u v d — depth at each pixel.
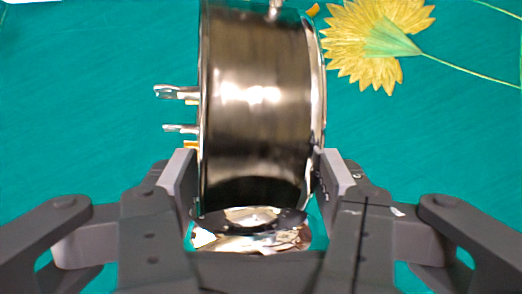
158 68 0.330
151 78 0.330
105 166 0.329
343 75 0.327
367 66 0.327
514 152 0.324
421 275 0.109
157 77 0.330
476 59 0.326
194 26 0.330
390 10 0.327
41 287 0.099
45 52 0.331
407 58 0.327
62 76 0.331
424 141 0.325
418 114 0.326
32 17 0.332
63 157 0.330
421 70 0.326
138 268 0.071
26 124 0.331
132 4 0.331
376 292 0.062
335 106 0.327
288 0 0.329
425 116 0.326
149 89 0.330
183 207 0.124
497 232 0.092
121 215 0.098
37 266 0.329
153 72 0.330
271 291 0.074
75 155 0.330
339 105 0.327
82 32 0.331
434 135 0.325
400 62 0.327
